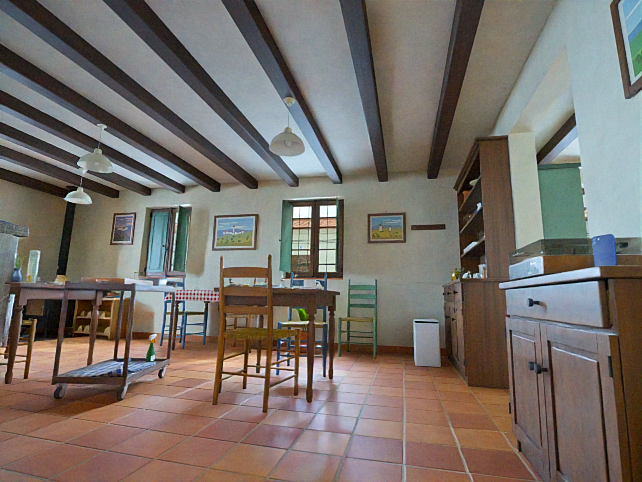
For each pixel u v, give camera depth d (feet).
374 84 8.476
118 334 9.246
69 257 19.098
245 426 5.794
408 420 6.253
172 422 5.880
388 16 6.905
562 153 13.057
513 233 9.184
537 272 4.255
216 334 16.143
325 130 11.734
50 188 18.001
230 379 9.076
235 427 5.737
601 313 2.739
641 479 2.420
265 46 7.253
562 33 6.221
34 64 8.509
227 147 13.233
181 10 6.850
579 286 3.074
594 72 5.241
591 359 2.914
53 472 4.088
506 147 9.604
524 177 9.262
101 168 10.979
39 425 5.525
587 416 2.963
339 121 11.117
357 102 10.014
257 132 11.820
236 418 6.168
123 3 6.176
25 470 4.101
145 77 9.010
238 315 13.800
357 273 15.029
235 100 10.032
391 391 8.230
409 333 14.091
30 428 5.387
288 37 7.534
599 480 2.770
